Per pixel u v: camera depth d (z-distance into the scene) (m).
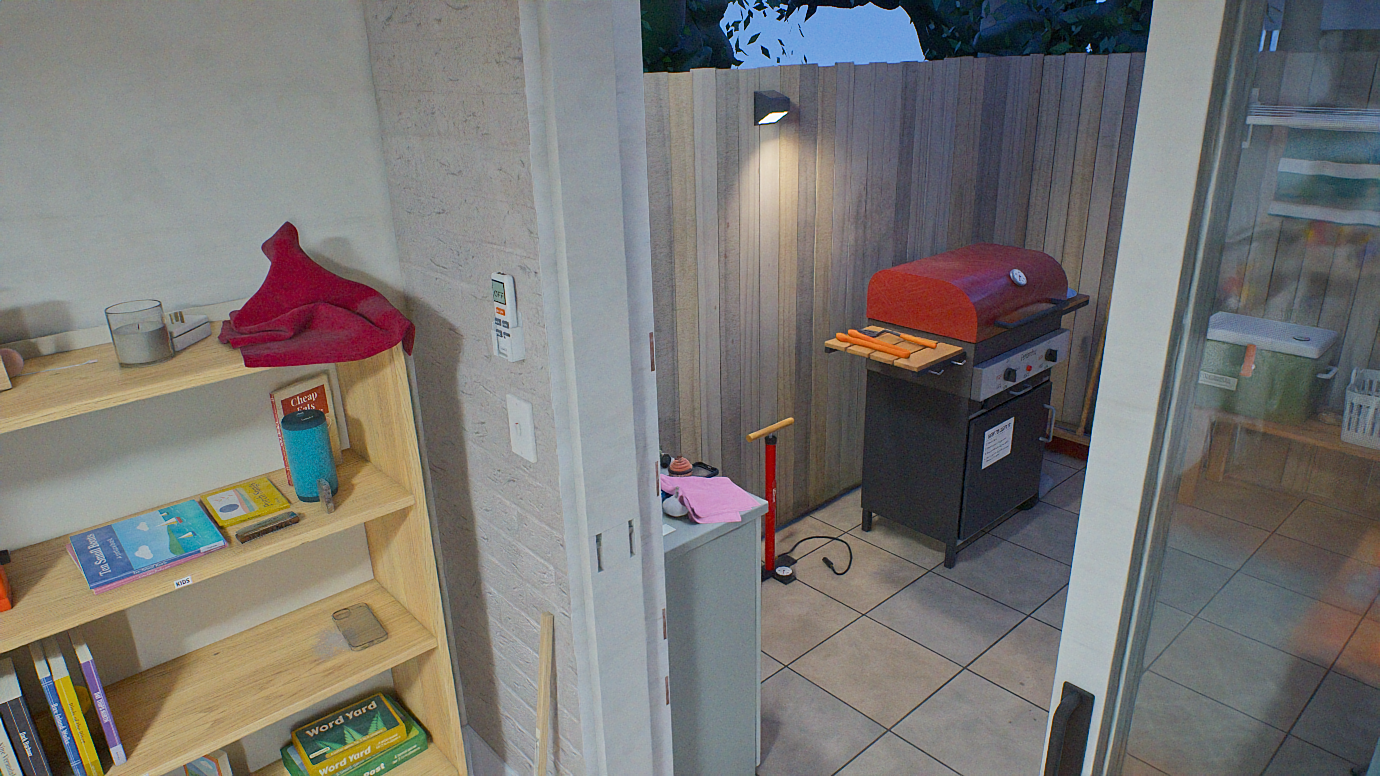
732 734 2.298
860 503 3.853
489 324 1.629
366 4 1.668
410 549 1.748
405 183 1.740
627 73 1.460
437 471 1.997
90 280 1.496
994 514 3.416
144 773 1.446
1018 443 3.400
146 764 1.463
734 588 2.147
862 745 2.521
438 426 1.927
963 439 3.153
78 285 1.486
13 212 1.402
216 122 1.564
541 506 1.664
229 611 1.778
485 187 1.512
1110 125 3.970
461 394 1.799
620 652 1.758
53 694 1.368
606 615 1.705
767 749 2.518
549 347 1.495
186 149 1.543
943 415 3.191
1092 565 0.889
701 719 2.192
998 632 2.985
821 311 3.481
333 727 1.903
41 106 1.392
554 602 1.733
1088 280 4.231
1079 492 3.886
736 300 3.147
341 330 1.517
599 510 1.624
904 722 2.602
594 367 1.532
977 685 2.742
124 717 1.571
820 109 3.187
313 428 1.589
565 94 1.359
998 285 3.088
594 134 1.413
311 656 1.722
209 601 1.746
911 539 3.561
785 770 2.442
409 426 1.608
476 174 1.523
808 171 3.229
